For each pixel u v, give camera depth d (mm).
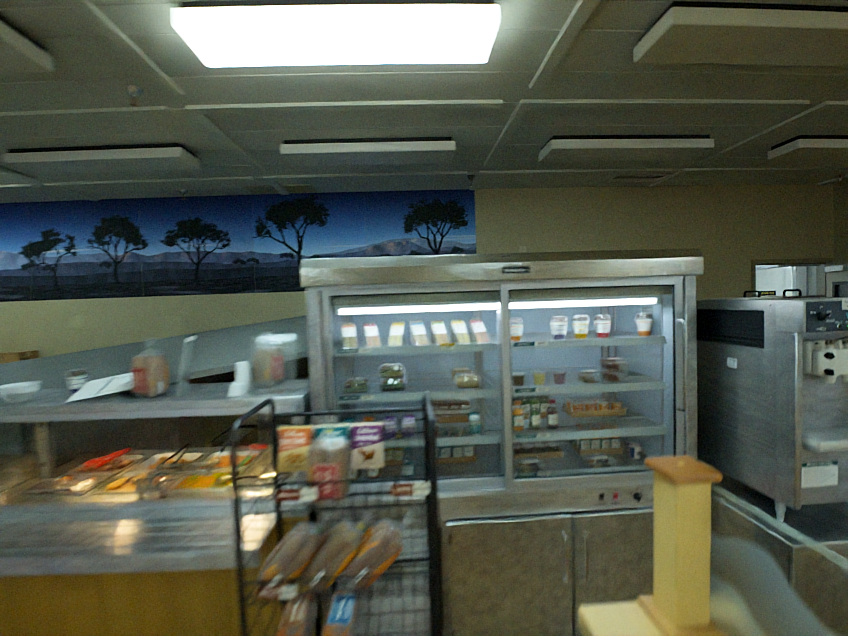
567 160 3138
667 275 1878
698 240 4355
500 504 1897
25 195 3822
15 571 1495
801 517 1662
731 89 2280
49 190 3705
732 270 4381
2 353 3834
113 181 3518
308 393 1928
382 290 1893
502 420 1952
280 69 1966
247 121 2507
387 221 4208
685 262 1860
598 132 2857
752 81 2195
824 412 1628
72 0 1427
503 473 2027
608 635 986
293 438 1597
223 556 1526
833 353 1514
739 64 2026
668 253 1866
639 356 2292
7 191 3671
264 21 1492
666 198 4326
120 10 1518
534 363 2640
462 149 3111
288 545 1305
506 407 1895
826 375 1528
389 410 1656
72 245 4082
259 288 4174
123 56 1802
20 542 1597
